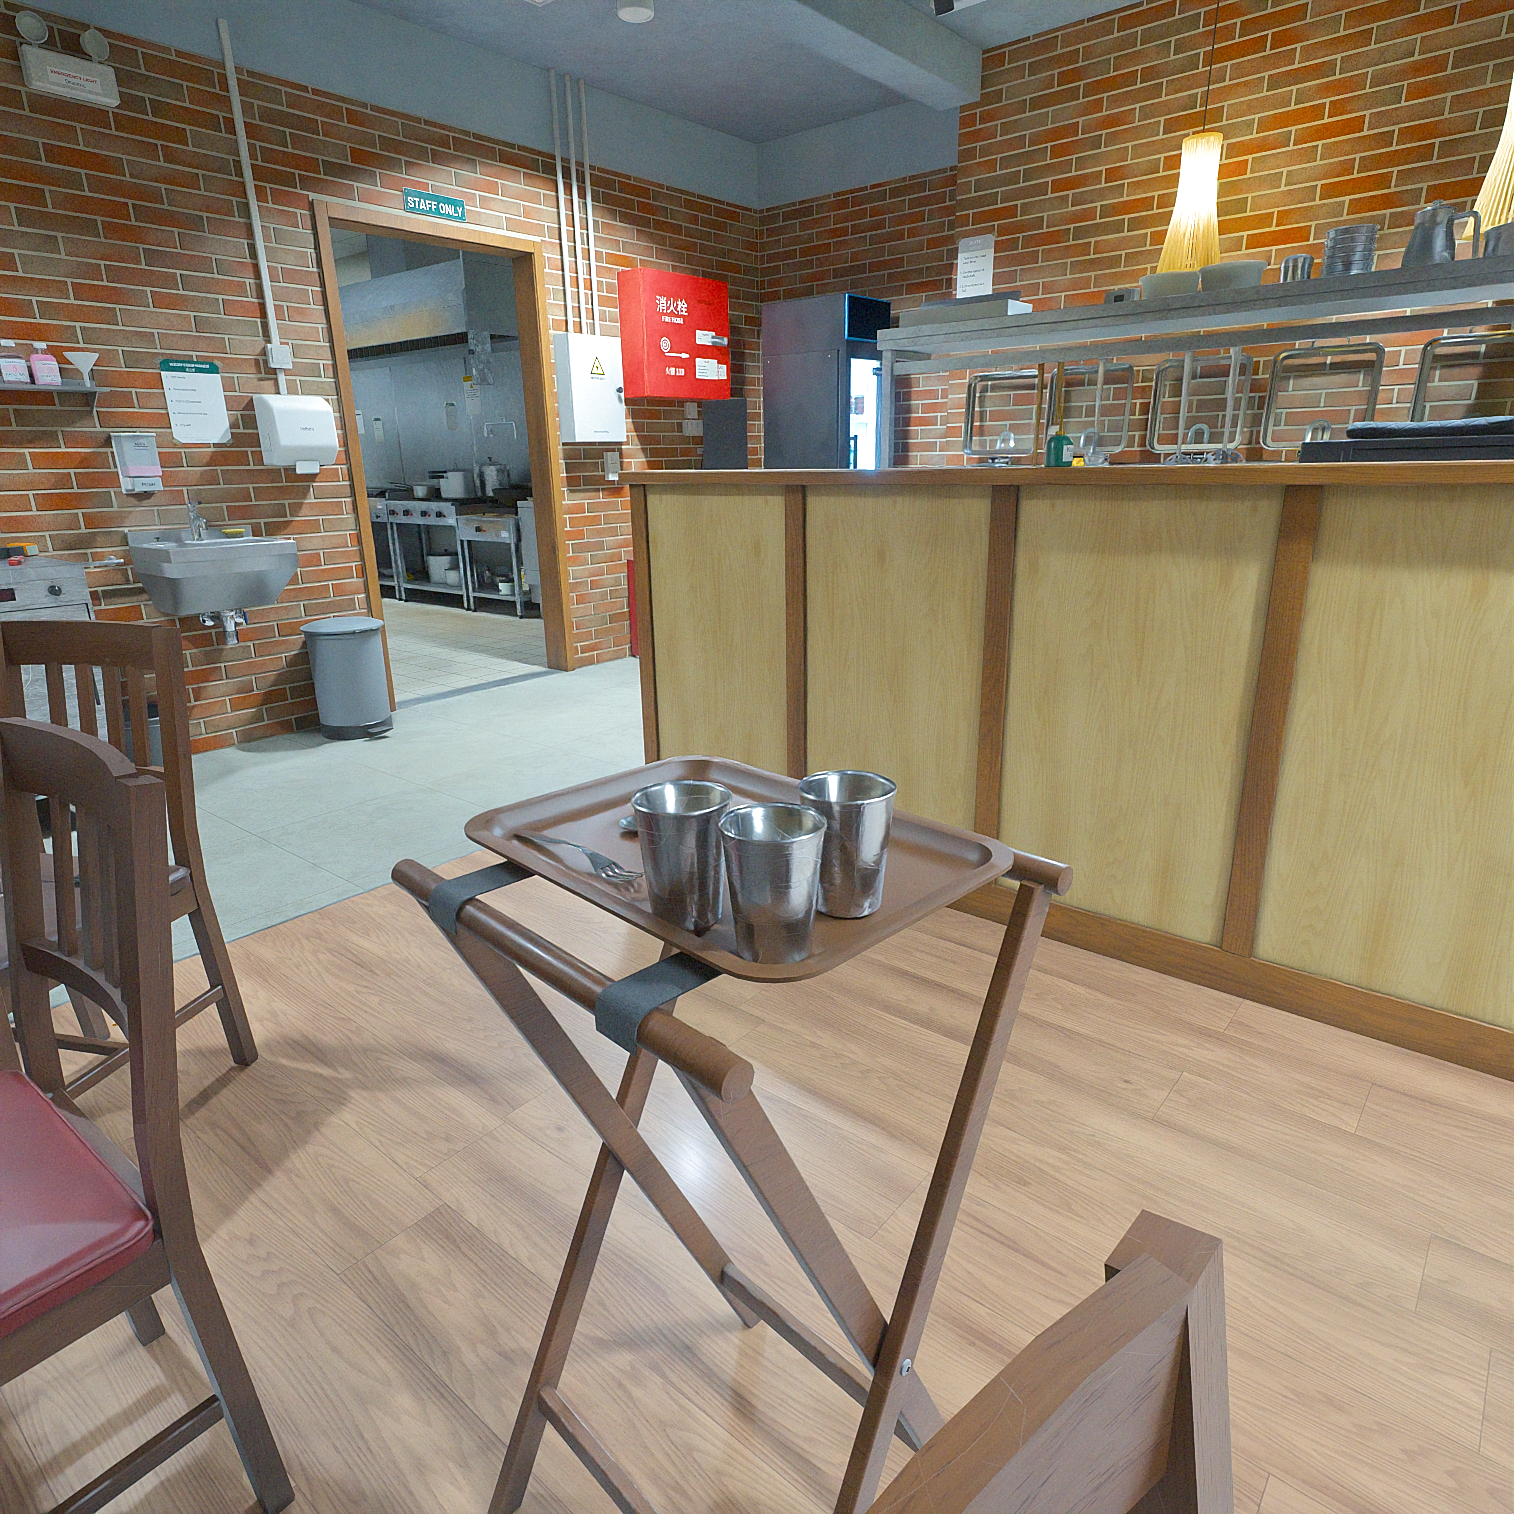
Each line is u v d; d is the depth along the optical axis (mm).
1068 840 2268
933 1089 1807
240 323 3836
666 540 2865
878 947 2327
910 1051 1922
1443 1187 1555
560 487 5134
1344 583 1791
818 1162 1628
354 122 4037
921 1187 1569
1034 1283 1387
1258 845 1987
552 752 3924
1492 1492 1112
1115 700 2116
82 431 3504
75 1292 887
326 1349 1311
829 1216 1514
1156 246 4275
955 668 2349
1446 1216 1498
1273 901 2007
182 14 3525
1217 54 3971
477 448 8240
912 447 5645
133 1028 916
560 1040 985
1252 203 4012
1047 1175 1590
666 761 1060
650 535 2903
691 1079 593
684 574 2852
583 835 909
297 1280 1421
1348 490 1753
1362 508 1746
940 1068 1868
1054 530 2111
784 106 5204
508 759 3845
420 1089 1840
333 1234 1503
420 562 9044
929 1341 1301
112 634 1736
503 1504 1092
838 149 5498
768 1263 1429
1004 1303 1356
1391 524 1724
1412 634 1744
